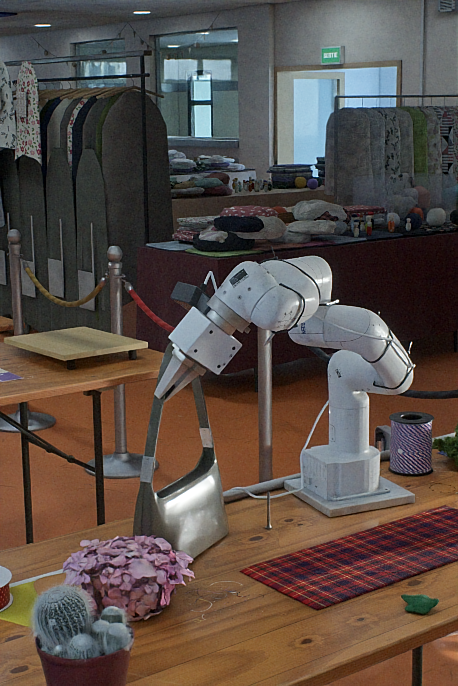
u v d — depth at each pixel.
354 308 2.069
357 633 1.731
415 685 2.667
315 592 1.867
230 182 13.883
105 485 4.805
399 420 2.453
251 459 5.132
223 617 1.791
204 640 1.714
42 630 1.495
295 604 1.834
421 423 2.434
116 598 1.755
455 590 1.879
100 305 6.947
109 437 5.504
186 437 5.487
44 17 17.471
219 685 1.581
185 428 5.641
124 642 1.477
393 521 2.181
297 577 1.927
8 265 7.759
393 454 2.474
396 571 1.947
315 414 5.866
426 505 2.278
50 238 7.323
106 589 1.759
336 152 9.237
